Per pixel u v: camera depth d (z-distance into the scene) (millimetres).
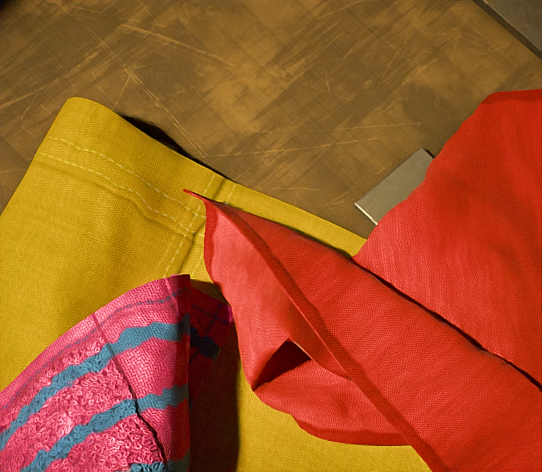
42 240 428
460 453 414
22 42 477
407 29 482
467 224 444
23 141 462
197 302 434
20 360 417
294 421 424
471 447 415
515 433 418
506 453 418
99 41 478
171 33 480
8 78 472
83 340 402
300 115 468
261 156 462
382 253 438
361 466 419
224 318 432
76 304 424
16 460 394
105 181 434
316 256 429
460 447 414
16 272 426
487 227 445
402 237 439
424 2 486
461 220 444
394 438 421
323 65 476
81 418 389
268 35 480
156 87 471
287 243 428
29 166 444
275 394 420
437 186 445
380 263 437
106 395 391
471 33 482
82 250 427
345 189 458
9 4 483
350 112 469
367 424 421
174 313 406
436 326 426
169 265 442
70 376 397
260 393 420
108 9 483
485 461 417
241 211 433
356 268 433
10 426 403
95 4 483
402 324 425
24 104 468
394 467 419
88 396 392
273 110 469
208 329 431
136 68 474
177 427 394
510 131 465
